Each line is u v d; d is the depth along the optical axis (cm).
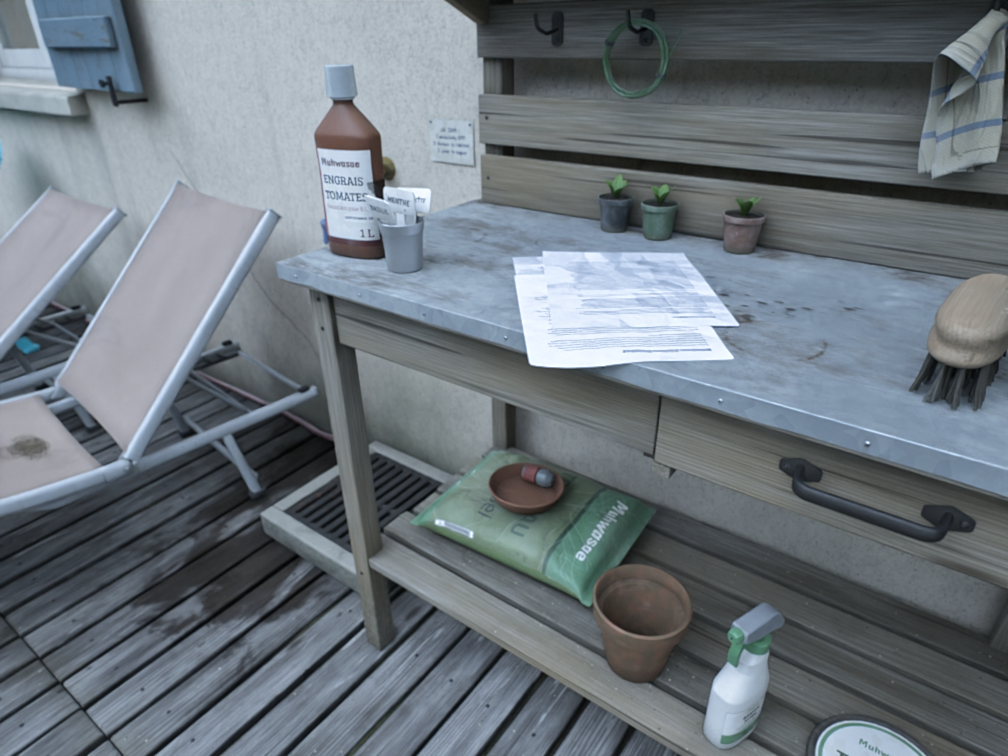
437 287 88.4
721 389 62.7
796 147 93.2
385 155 153.3
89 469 149.6
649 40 99.2
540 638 109.6
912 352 68.6
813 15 85.9
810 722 95.6
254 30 163.2
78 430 219.1
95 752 120.6
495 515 124.9
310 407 219.6
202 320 156.0
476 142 136.4
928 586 115.9
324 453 206.0
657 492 144.4
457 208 127.0
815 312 78.6
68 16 198.5
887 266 92.4
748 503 131.5
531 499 125.6
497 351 84.3
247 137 182.0
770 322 76.2
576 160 124.2
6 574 160.9
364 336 100.1
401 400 187.5
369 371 191.2
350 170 93.1
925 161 79.6
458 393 171.4
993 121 73.0
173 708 128.2
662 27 97.6
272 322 212.6
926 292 83.6
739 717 88.8
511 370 84.2
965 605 113.3
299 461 201.1
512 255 100.1
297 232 185.5
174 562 163.5
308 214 179.3
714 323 75.2
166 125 204.1
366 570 128.0
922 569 115.4
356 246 98.6
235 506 183.2
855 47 84.5
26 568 162.6
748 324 75.8
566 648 107.7
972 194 90.1
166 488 190.3
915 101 89.8
